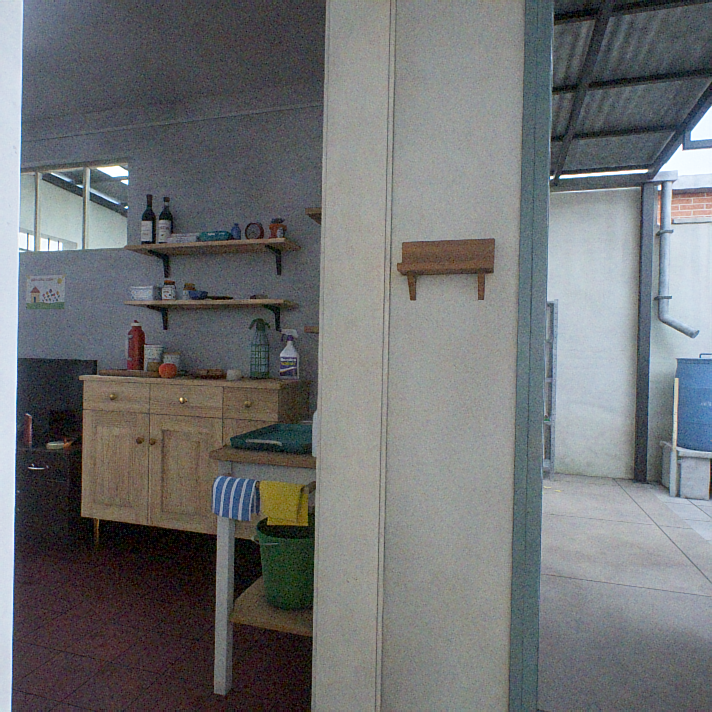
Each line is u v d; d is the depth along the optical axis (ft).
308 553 5.123
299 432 6.200
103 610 6.583
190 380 7.801
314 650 4.088
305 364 8.725
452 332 3.831
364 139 3.955
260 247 8.565
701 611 6.891
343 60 4.003
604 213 14.569
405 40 3.931
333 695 4.029
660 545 9.300
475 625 3.785
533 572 3.640
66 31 7.430
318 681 4.065
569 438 14.834
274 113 8.885
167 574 7.672
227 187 9.144
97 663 5.477
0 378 0.867
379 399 3.923
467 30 3.799
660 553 8.917
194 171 9.335
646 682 5.354
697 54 9.116
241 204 9.066
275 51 7.816
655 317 14.207
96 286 9.953
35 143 10.377
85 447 8.416
